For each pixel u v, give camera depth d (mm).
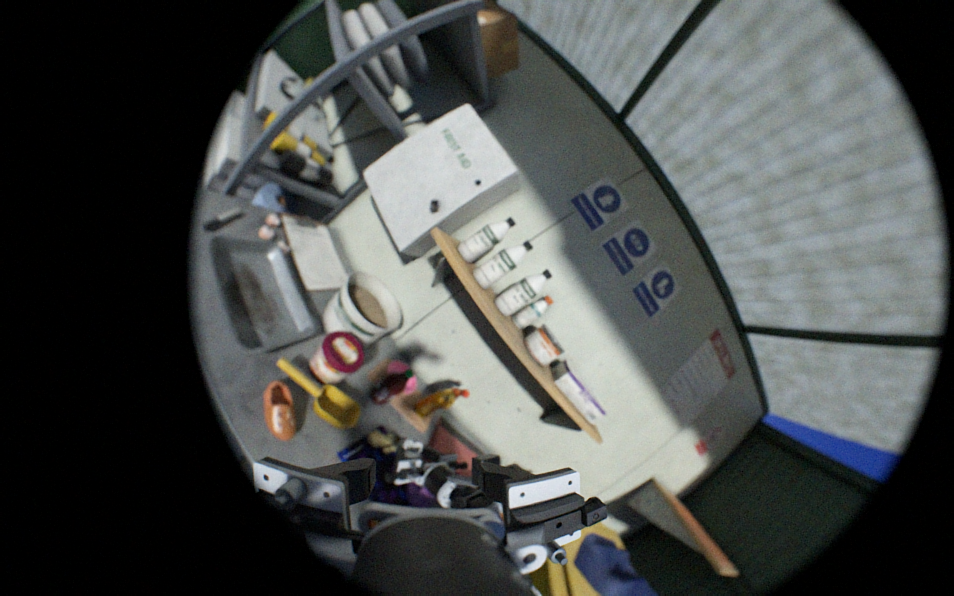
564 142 819
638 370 845
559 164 811
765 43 278
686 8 353
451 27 446
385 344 607
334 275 516
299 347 284
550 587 214
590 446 794
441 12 285
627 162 870
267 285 249
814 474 487
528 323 720
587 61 771
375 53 275
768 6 194
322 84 233
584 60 789
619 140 868
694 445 902
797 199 486
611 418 816
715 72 456
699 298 917
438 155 582
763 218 631
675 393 878
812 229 476
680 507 688
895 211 205
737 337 968
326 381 300
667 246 890
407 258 689
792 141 398
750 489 696
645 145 890
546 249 790
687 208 908
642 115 797
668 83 606
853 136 238
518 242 772
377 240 664
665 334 874
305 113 409
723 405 946
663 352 871
